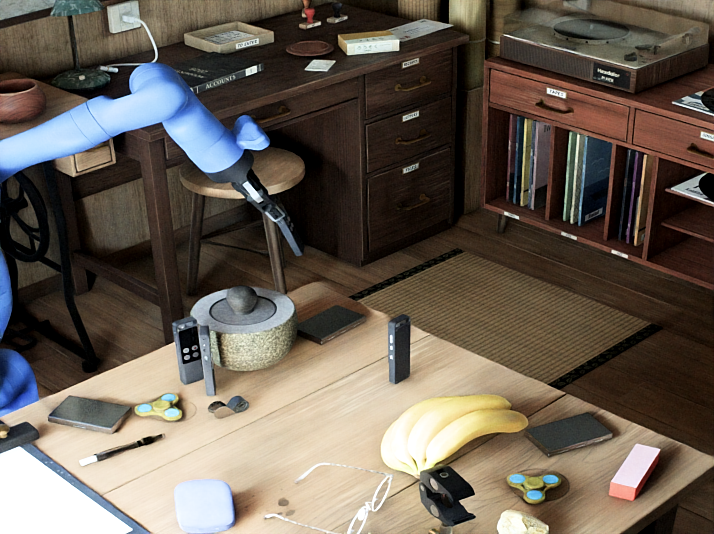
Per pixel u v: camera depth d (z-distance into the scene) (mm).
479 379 1840
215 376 1856
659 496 1585
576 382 2996
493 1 3634
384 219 3487
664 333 3186
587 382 2994
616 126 3178
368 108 3251
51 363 3101
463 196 3783
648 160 3239
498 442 1700
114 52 3218
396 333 1777
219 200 3704
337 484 1624
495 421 1626
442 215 3659
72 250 3323
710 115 3012
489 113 3471
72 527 1541
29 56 3046
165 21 3286
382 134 3331
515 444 1695
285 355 1906
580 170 3424
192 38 3279
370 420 1752
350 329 1967
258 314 1844
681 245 3387
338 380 1847
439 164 3549
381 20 3480
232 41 3231
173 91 1759
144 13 3228
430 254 3591
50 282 3397
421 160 3487
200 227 3276
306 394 1812
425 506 1490
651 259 3318
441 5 3995
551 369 3042
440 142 3510
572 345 3137
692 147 3030
